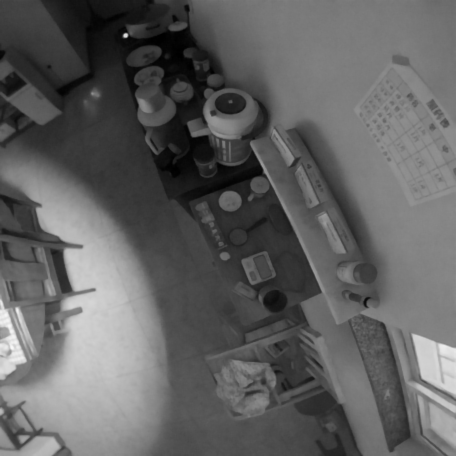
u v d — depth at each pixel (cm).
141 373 154.4
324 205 55.4
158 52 98.5
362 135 36.5
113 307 163.1
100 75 199.8
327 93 39.3
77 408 146.0
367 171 39.8
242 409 81.3
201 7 69.7
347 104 35.8
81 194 177.5
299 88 47.2
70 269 167.3
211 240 93.6
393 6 15.8
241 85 80.1
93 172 180.6
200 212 95.4
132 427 144.8
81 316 161.2
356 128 37.0
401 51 19.7
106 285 165.6
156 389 152.2
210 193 106.0
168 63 99.5
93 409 146.7
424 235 31.3
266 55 51.7
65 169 181.5
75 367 153.5
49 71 161.0
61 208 175.6
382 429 69.7
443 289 29.6
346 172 46.8
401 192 33.3
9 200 134.8
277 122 68.1
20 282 100.9
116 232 172.3
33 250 124.9
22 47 117.8
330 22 26.8
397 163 31.3
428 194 27.5
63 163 182.5
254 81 67.7
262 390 81.0
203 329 160.9
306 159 57.4
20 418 138.3
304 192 53.4
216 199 98.9
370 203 43.1
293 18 33.6
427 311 34.8
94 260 168.7
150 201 176.1
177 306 163.6
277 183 56.3
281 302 85.6
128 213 174.7
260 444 142.9
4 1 69.7
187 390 152.5
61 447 127.8
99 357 155.8
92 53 207.6
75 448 136.0
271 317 162.3
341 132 41.8
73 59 164.2
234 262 94.7
